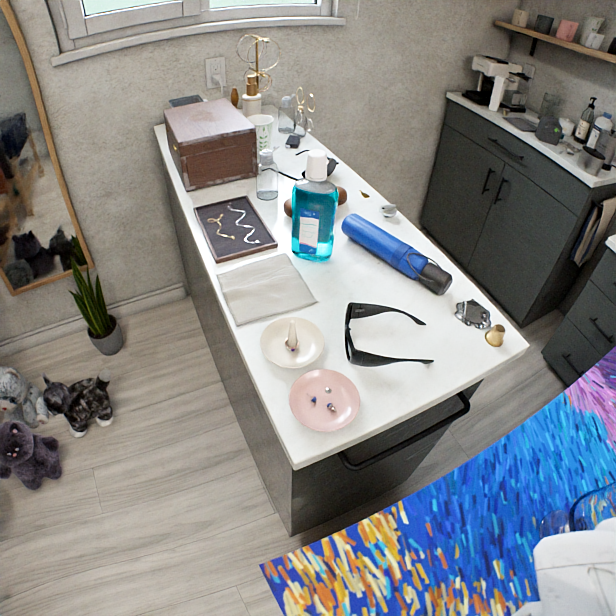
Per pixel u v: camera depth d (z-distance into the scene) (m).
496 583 0.336
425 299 0.694
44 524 1.059
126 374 1.552
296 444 0.500
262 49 1.211
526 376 1.613
